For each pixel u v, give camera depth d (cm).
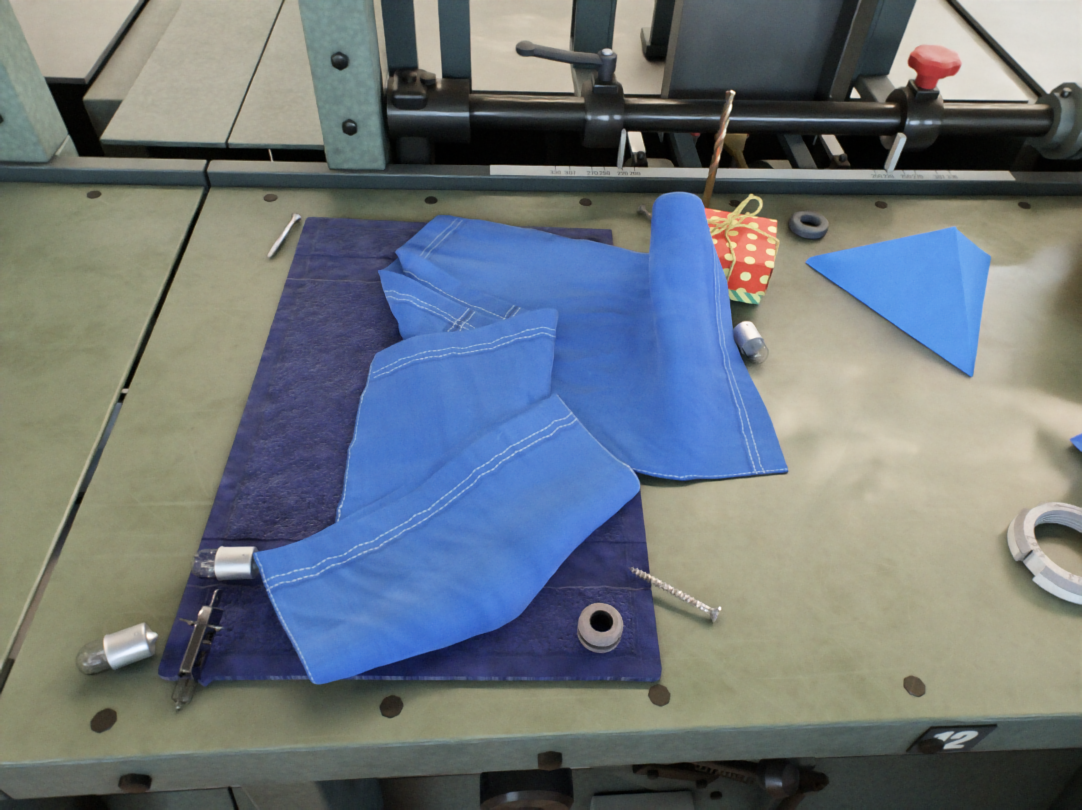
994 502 46.1
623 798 71.4
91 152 116.1
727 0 64.9
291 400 47.8
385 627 36.3
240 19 83.1
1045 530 45.0
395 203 62.7
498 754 37.2
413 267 54.8
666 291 49.9
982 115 66.4
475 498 42.2
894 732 38.3
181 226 59.2
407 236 59.3
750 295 56.2
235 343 51.3
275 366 49.6
